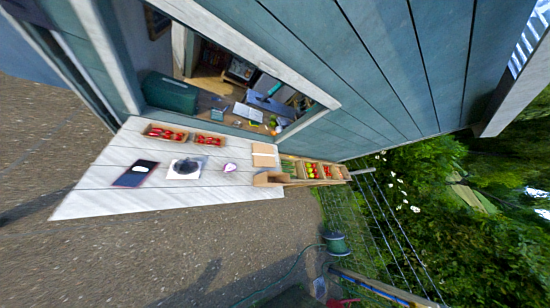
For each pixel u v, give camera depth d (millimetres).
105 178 452
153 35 710
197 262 1098
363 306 1695
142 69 746
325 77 539
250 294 1182
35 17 301
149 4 294
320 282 1602
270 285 1290
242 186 724
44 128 1008
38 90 1097
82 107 1199
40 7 292
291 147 1296
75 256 812
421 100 745
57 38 344
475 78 616
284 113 1621
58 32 335
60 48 389
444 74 577
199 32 350
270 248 1484
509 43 468
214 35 333
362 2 331
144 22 646
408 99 724
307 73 513
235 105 1186
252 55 387
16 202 795
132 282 877
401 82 600
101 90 508
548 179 3612
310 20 357
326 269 1745
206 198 594
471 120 1058
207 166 673
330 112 780
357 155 1830
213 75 2550
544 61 424
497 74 606
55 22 317
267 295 1247
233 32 332
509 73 702
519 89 555
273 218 1697
